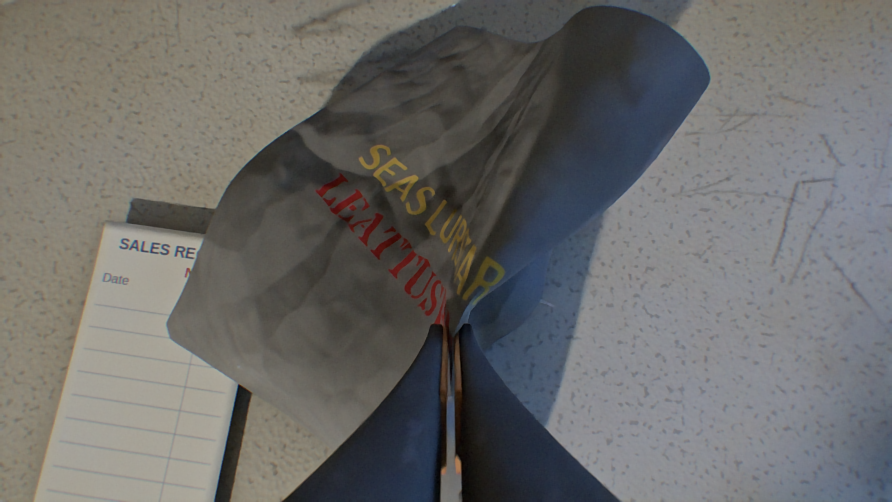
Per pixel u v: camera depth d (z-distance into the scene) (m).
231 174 0.229
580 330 0.216
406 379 0.090
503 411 0.078
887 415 0.209
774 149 0.228
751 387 0.212
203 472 0.202
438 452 0.075
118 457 0.203
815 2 0.240
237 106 0.235
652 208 0.225
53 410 0.213
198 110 0.235
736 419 0.210
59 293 0.221
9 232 0.226
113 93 0.236
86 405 0.206
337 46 0.239
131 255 0.216
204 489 0.200
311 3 0.243
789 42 0.237
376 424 0.073
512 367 0.214
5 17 0.243
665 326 0.216
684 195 0.225
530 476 0.060
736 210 0.224
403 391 0.085
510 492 0.057
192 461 0.202
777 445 0.208
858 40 0.237
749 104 0.232
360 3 0.243
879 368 0.212
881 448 0.207
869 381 0.211
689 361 0.214
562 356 0.215
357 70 0.237
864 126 0.230
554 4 0.241
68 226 0.226
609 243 0.222
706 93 0.233
